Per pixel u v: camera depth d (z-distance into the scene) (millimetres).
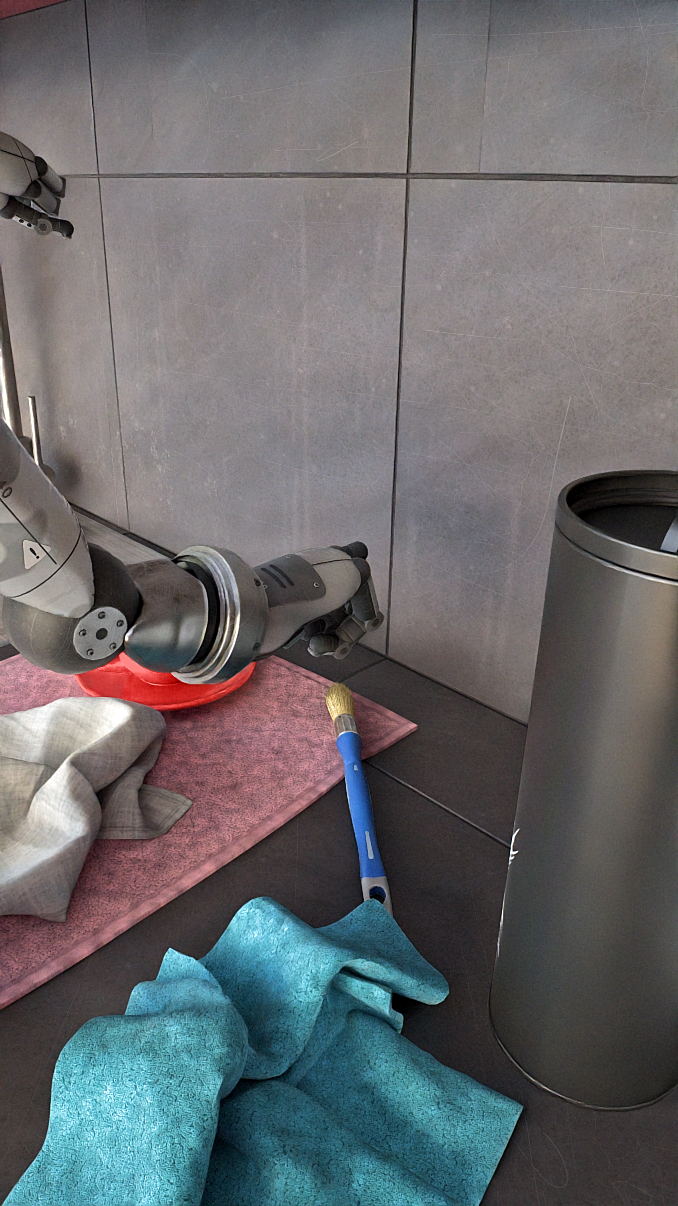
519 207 603
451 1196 387
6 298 1193
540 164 582
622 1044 407
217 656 392
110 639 351
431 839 612
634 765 344
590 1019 406
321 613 447
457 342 676
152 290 943
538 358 629
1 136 636
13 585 317
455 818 633
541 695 379
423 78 626
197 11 769
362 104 672
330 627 504
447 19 598
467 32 590
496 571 716
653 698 329
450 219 647
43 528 315
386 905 543
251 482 917
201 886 568
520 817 415
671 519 385
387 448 763
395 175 672
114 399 1066
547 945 406
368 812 613
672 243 536
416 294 690
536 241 602
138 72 852
